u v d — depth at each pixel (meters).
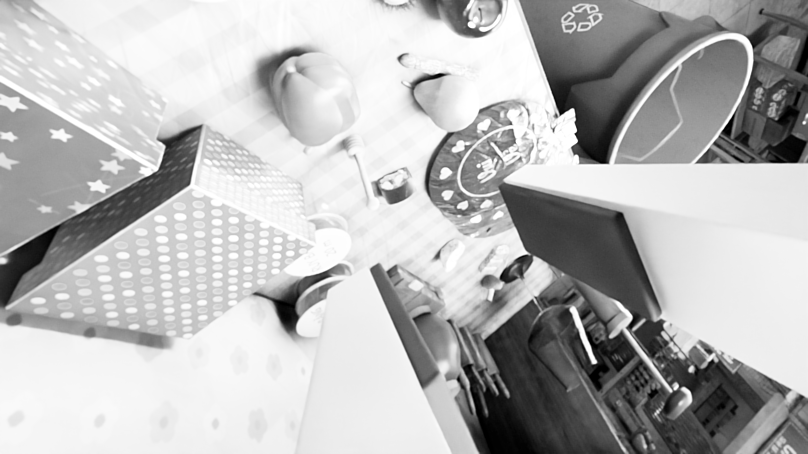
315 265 0.468
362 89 0.410
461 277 0.726
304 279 0.501
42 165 0.222
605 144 1.005
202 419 0.331
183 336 0.337
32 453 0.233
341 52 0.377
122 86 0.278
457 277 0.718
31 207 0.229
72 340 0.285
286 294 0.505
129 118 0.266
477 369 0.764
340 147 0.433
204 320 0.341
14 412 0.237
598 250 0.050
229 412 0.356
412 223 0.568
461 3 0.339
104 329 0.307
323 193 0.453
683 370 4.982
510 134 0.563
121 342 0.312
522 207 0.066
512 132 0.564
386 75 0.417
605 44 1.086
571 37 1.181
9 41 0.216
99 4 0.267
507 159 0.590
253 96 0.354
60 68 0.237
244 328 0.430
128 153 0.243
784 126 2.799
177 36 0.300
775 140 2.926
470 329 0.867
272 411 0.397
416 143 0.492
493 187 0.609
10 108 0.202
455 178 0.548
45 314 0.265
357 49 0.385
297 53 0.355
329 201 0.464
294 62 0.327
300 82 0.310
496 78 0.509
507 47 0.491
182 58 0.309
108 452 0.264
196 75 0.321
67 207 0.239
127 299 0.292
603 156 1.028
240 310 0.440
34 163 0.219
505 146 0.571
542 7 1.341
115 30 0.278
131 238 0.270
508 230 0.731
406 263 0.611
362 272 0.057
